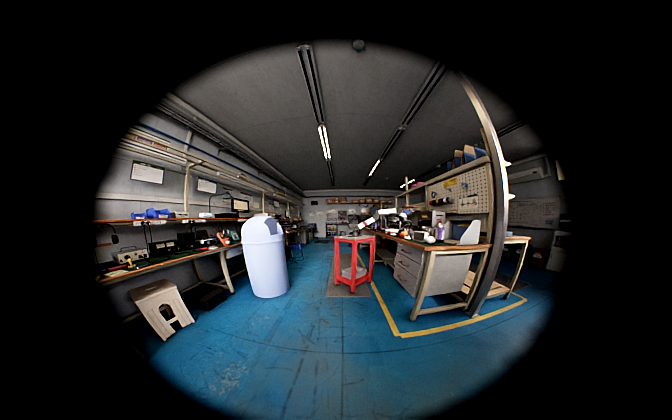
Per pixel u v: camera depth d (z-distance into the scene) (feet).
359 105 3.752
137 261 1.436
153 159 1.916
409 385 1.031
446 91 2.014
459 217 3.288
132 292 1.181
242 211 6.627
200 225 4.412
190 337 1.643
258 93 2.644
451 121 3.578
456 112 2.902
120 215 1.380
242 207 6.597
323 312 3.348
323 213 20.959
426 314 2.838
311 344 2.163
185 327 1.871
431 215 3.551
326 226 21.133
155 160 1.994
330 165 10.615
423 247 2.311
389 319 2.885
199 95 1.808
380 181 15.585
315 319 3.033
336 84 2.609
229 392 0.784
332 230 21.200
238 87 2.101
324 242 16.304
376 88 2.680
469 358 1.162
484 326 1.777
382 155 8.310
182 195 3.391
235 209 6.048
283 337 2.310
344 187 19.211
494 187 1.918
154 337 1.173
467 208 2.792
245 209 6.877
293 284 5.119
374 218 4.214
